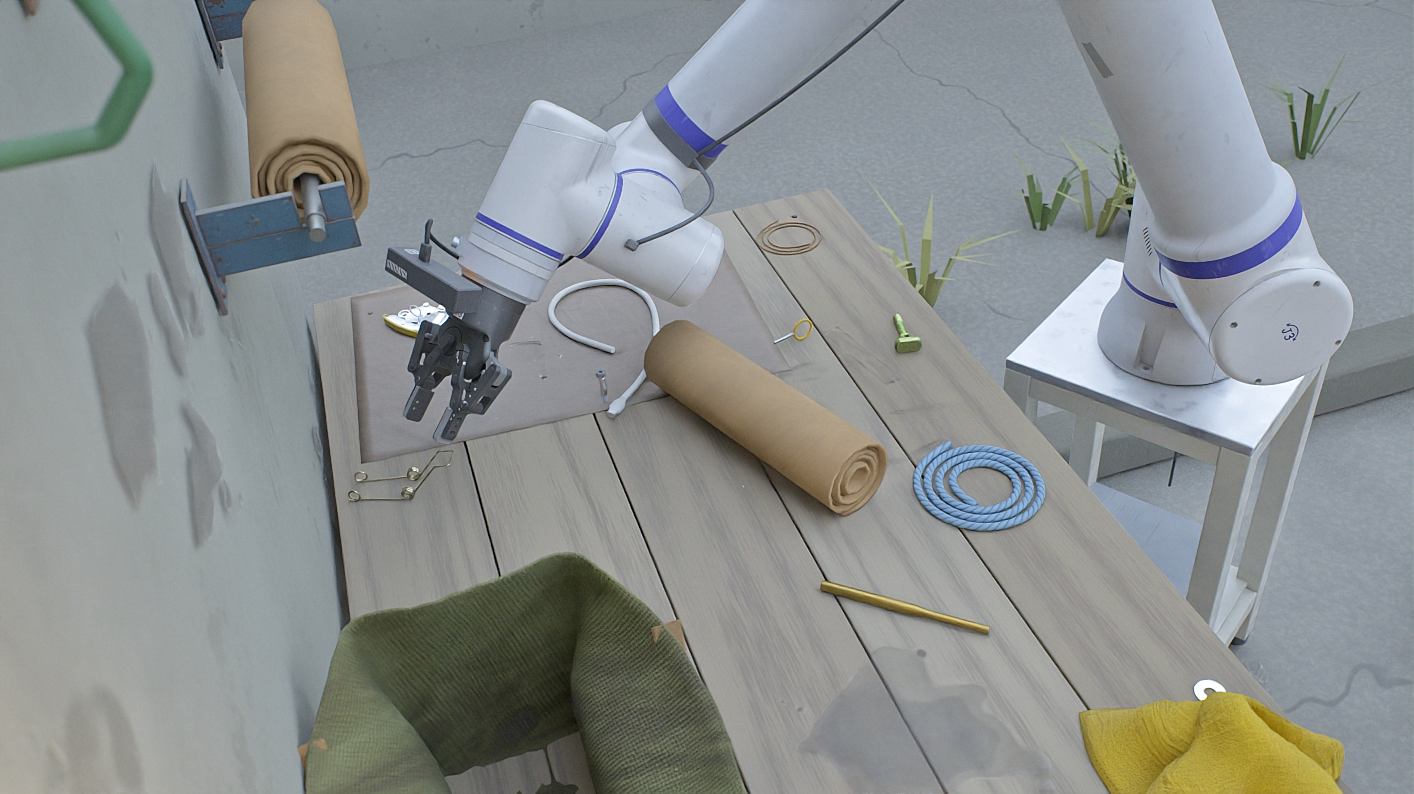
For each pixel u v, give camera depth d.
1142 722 0.993
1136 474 2.445
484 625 0.961
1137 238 1.597
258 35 1.170
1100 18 1.192
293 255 0.972
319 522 1.251
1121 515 2.002
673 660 0.891
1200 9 1.195
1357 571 2.204
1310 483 2.389
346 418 1.449
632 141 1.413
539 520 1.286
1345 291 1.367
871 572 1.193
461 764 1.046
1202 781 0.931
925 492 1.276
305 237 0.966
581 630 0.962
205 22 1.339
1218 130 1.259
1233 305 1.372
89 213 0.645
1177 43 1.197
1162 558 1.922
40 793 0.394
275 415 1.134
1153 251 1.548
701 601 1.180
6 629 0.400
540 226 1.267
